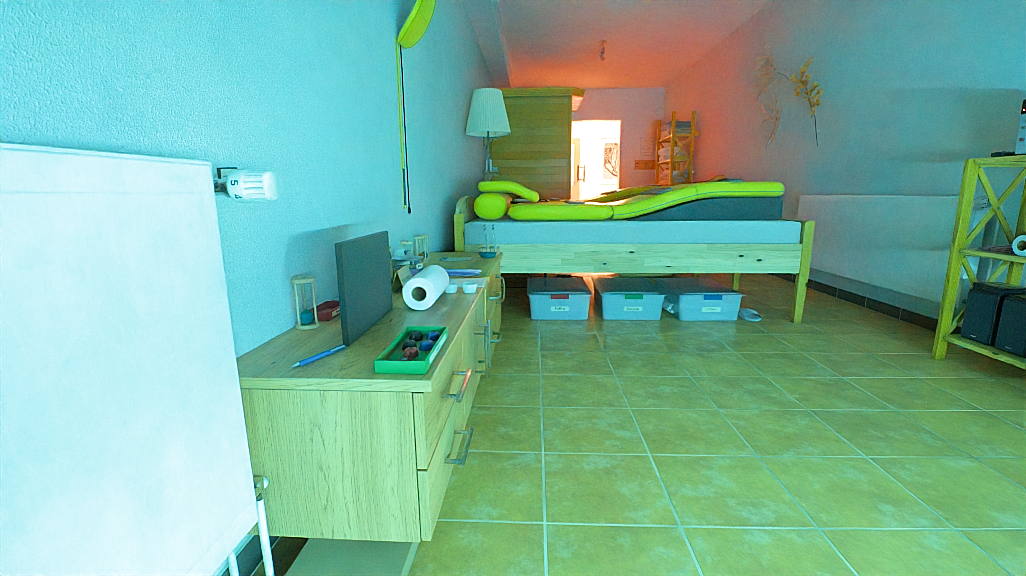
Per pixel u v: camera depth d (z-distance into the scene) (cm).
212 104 85.1
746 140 495.3
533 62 650.8
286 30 110.3
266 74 102.3
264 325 102.4
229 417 73.5
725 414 165.1
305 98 120.1
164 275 60.4
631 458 138.4
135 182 55.6
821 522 109.7
